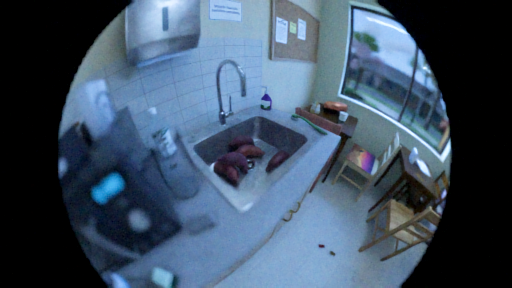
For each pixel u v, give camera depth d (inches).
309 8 28.56
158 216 8.86
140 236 7.82
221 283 29.22
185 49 14.90
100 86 5.98
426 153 27.09
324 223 44.97
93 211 3.90
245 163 26.56
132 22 5.75
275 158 27.06
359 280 23.73
